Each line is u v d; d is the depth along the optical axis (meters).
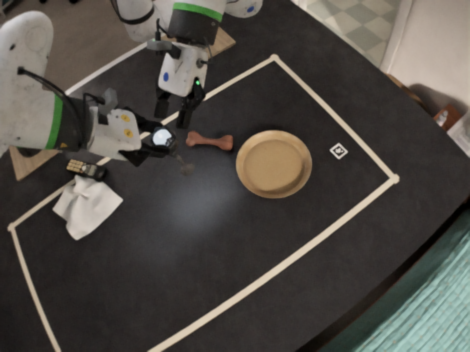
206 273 0.957
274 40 1.326
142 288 0.953
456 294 1.038
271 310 0.895
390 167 1.041
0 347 0.877
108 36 2.657
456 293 1.039
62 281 0.979
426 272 1.163
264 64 1.272
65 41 2.721
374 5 2.539
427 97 1.696
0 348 0.875
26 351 0.877
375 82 1.192
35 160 1.174
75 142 0.542
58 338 0.898
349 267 0.923
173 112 1.214
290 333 0.863
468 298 1.023
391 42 1.679
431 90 1.637
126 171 1.128
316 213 1.002
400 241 0.937
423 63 1.574
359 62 1.240
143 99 1.256
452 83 1.467
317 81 1.214
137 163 0.616
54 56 2.649
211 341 0.873
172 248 0.998
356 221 0.979
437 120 1.438
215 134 1.155
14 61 0.433
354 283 0.902
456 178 0.999
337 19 2.480
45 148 0.526
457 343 0.955
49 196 1.117
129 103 1.256
